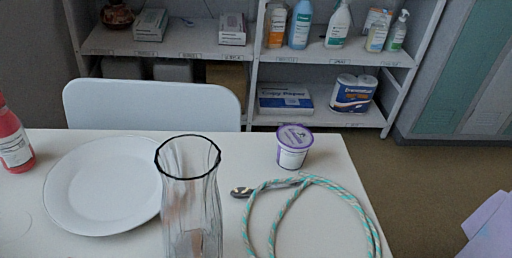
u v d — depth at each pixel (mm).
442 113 1669
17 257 432
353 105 1795
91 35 1476
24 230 464
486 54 1441
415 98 1668
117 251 457
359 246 497
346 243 500
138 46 1429
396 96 1847
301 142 567
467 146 1898
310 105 1778
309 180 576
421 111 1641
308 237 502
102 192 526
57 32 1324
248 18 1738
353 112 1827
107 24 1485
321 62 1515
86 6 1629
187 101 673
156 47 1436
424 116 1666
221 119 700
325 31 1735
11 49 1004
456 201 1564
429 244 1367
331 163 630
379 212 1479
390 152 1800
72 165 552
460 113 1671
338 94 1760
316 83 2062
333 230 515
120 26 1499
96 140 591
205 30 1615
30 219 479
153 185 546
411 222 1450
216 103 679
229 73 1673
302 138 575
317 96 1947
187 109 683
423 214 1489
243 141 656
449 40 1406
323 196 566
